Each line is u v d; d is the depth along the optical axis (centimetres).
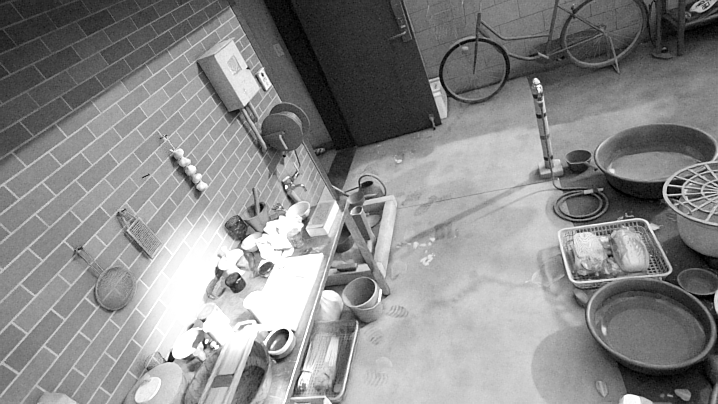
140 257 183.4
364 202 346.4
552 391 190.9
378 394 221.8
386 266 290.9
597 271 221.3
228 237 237.6
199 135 232.1
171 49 225.5
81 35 178.6
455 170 351.5
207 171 232.4
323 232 215.1
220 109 253.3
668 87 330.6
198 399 155.9
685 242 212.4
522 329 219.3
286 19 385.4
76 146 166.9
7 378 132.6
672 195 204.7
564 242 252.0
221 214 236.0
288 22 386.8
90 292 160.8
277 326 174.5
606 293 202.3
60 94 165.2
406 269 284.3
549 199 284.3
